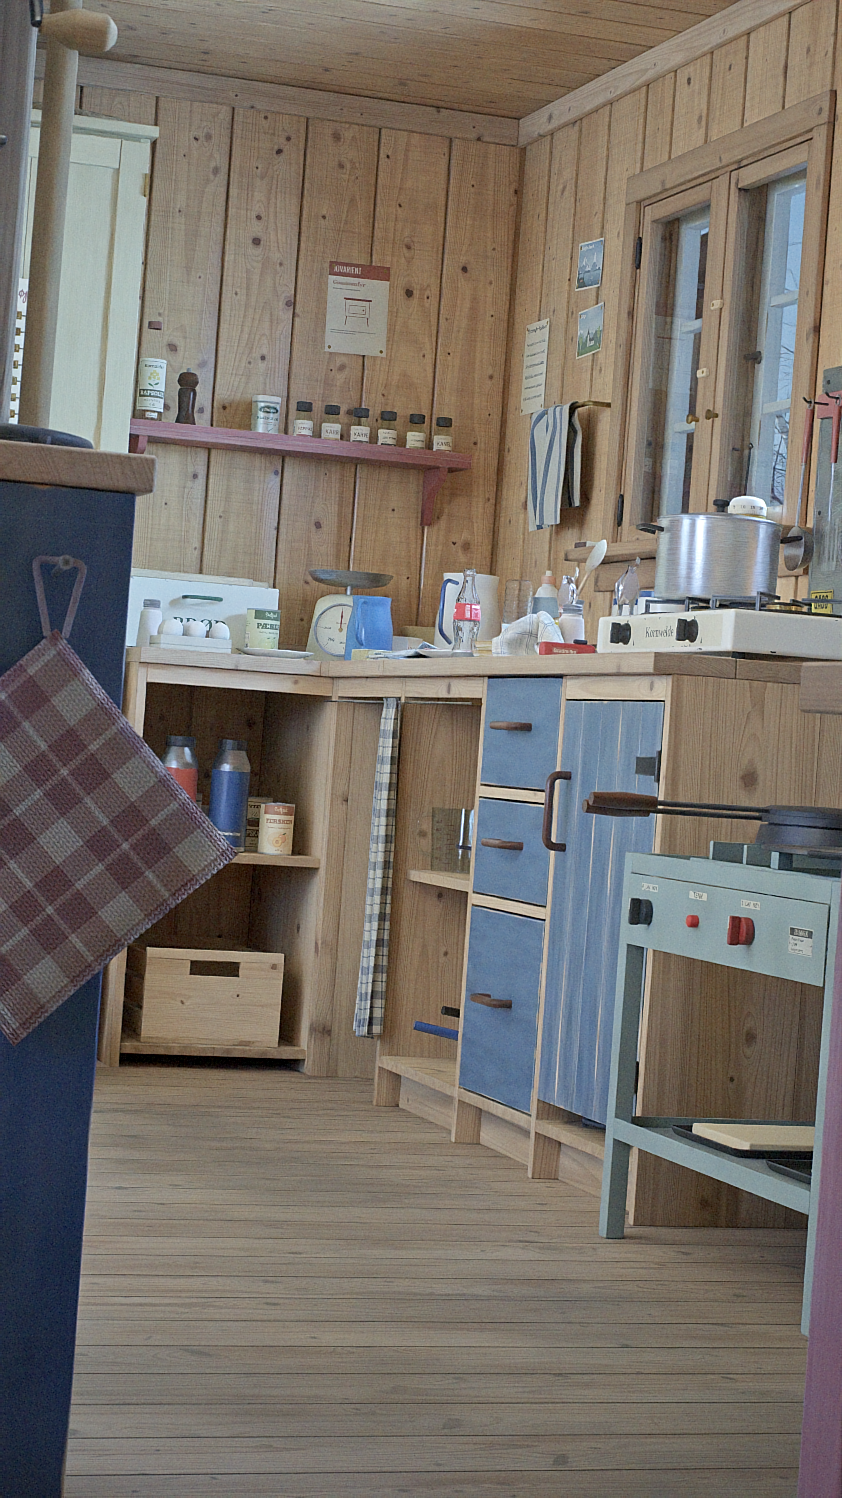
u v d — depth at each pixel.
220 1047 6.099
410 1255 4.021
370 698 6.142
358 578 6.454
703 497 5.678
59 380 6.016
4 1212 1.657
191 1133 5.100
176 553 6.587
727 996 4.462
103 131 6.037
